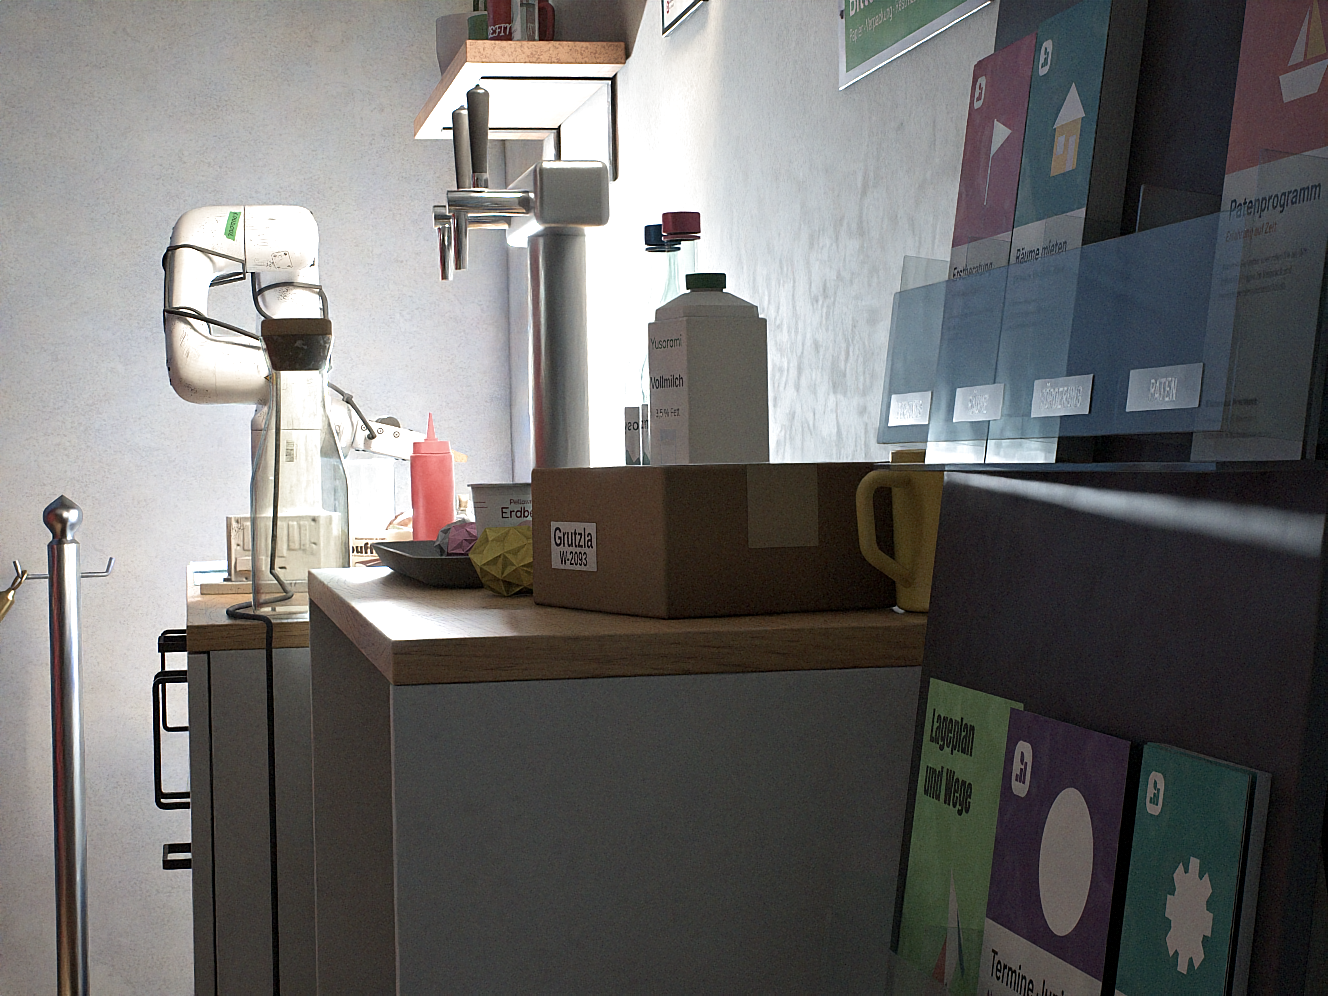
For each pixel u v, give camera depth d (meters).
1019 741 1.132
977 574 1.252
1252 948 0.897
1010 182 1.229
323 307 3.114
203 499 4.217
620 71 3.161
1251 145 0.967
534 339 2.683
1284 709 0.894
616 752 1.380
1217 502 0.973
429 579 1.897
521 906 1.371
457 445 4.296
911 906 1.293
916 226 1.904
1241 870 0.900
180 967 4.220
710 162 2.638
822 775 1.402
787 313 2.317
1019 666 1.175
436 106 3.432
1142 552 1.042
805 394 2.257
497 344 4.307
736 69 2.505
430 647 1.360
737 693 1.392
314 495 2.925
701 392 1.941
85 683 4.185
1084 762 1.050
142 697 4.202
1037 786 1.102
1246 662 0.930
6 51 4.148
